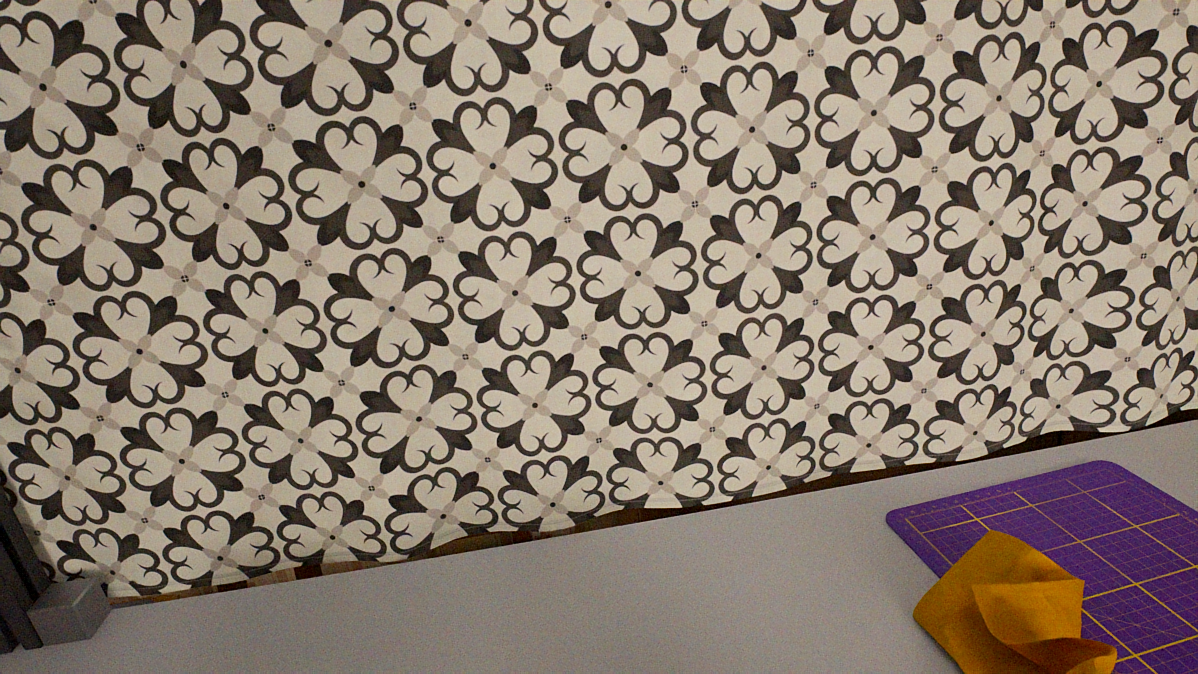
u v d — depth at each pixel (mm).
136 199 491
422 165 506
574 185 526
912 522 563
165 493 568
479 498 615
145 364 529
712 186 527
